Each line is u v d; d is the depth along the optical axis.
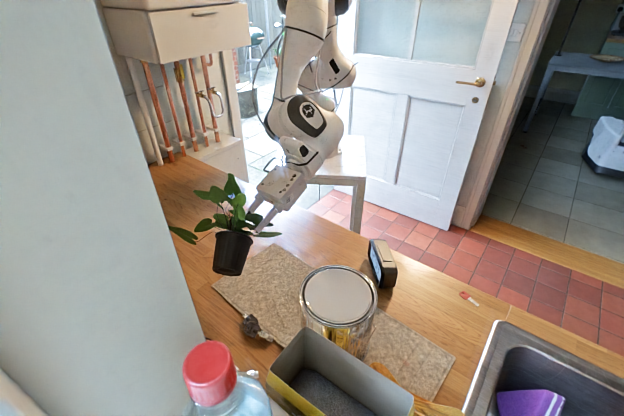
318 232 1.049
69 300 0.248
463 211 2.361
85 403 0.292
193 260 0.958
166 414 0.389
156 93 1.361
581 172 3.039
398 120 2.217
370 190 2.643
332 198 2.776
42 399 0.259
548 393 0.668
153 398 0.361
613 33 3.729
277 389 0.455
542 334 0.744
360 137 1.556
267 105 4.744
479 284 1.994
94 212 0.239
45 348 0.246
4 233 0.201
